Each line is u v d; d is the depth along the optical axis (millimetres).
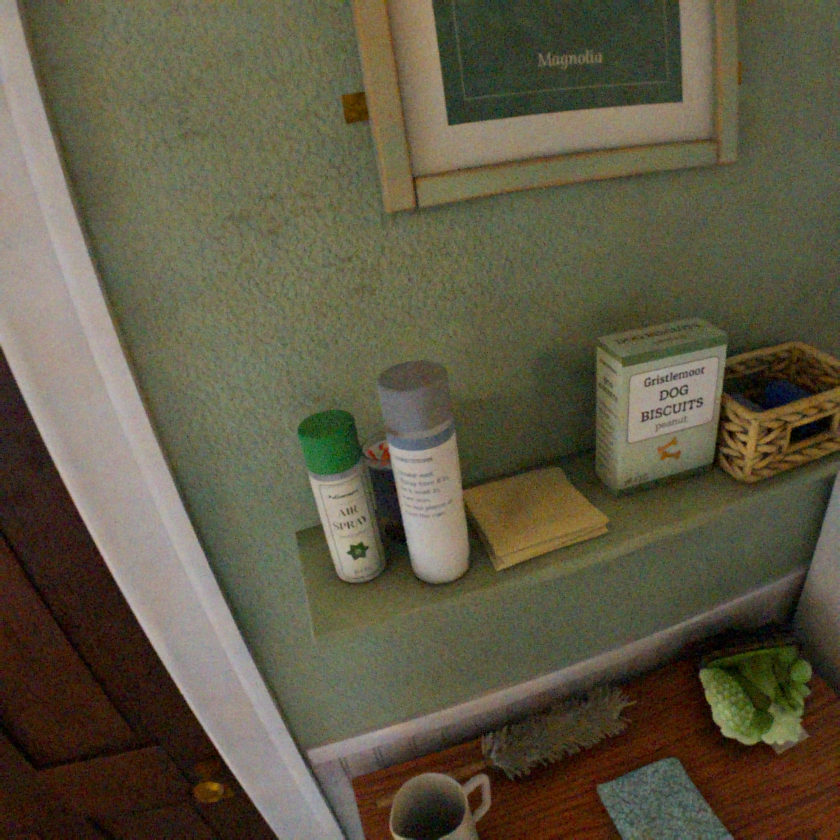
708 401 690
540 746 957
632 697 1070
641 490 733
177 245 573
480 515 724
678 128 636
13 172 484
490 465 800
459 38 538
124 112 502
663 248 718
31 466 697
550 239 675
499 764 945
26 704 877
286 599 815
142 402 619
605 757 976
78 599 803
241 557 764
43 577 787
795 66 644
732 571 1075
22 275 528
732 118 633
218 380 649
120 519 677
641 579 1003
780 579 1123
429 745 1069
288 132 552
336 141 568
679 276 743
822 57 646
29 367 567
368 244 625
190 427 665
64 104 483
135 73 489
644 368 647
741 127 667
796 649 1011
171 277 586
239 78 517
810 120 684
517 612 952
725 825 827
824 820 789
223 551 753
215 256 588
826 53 644
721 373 675
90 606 814
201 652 802
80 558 774
